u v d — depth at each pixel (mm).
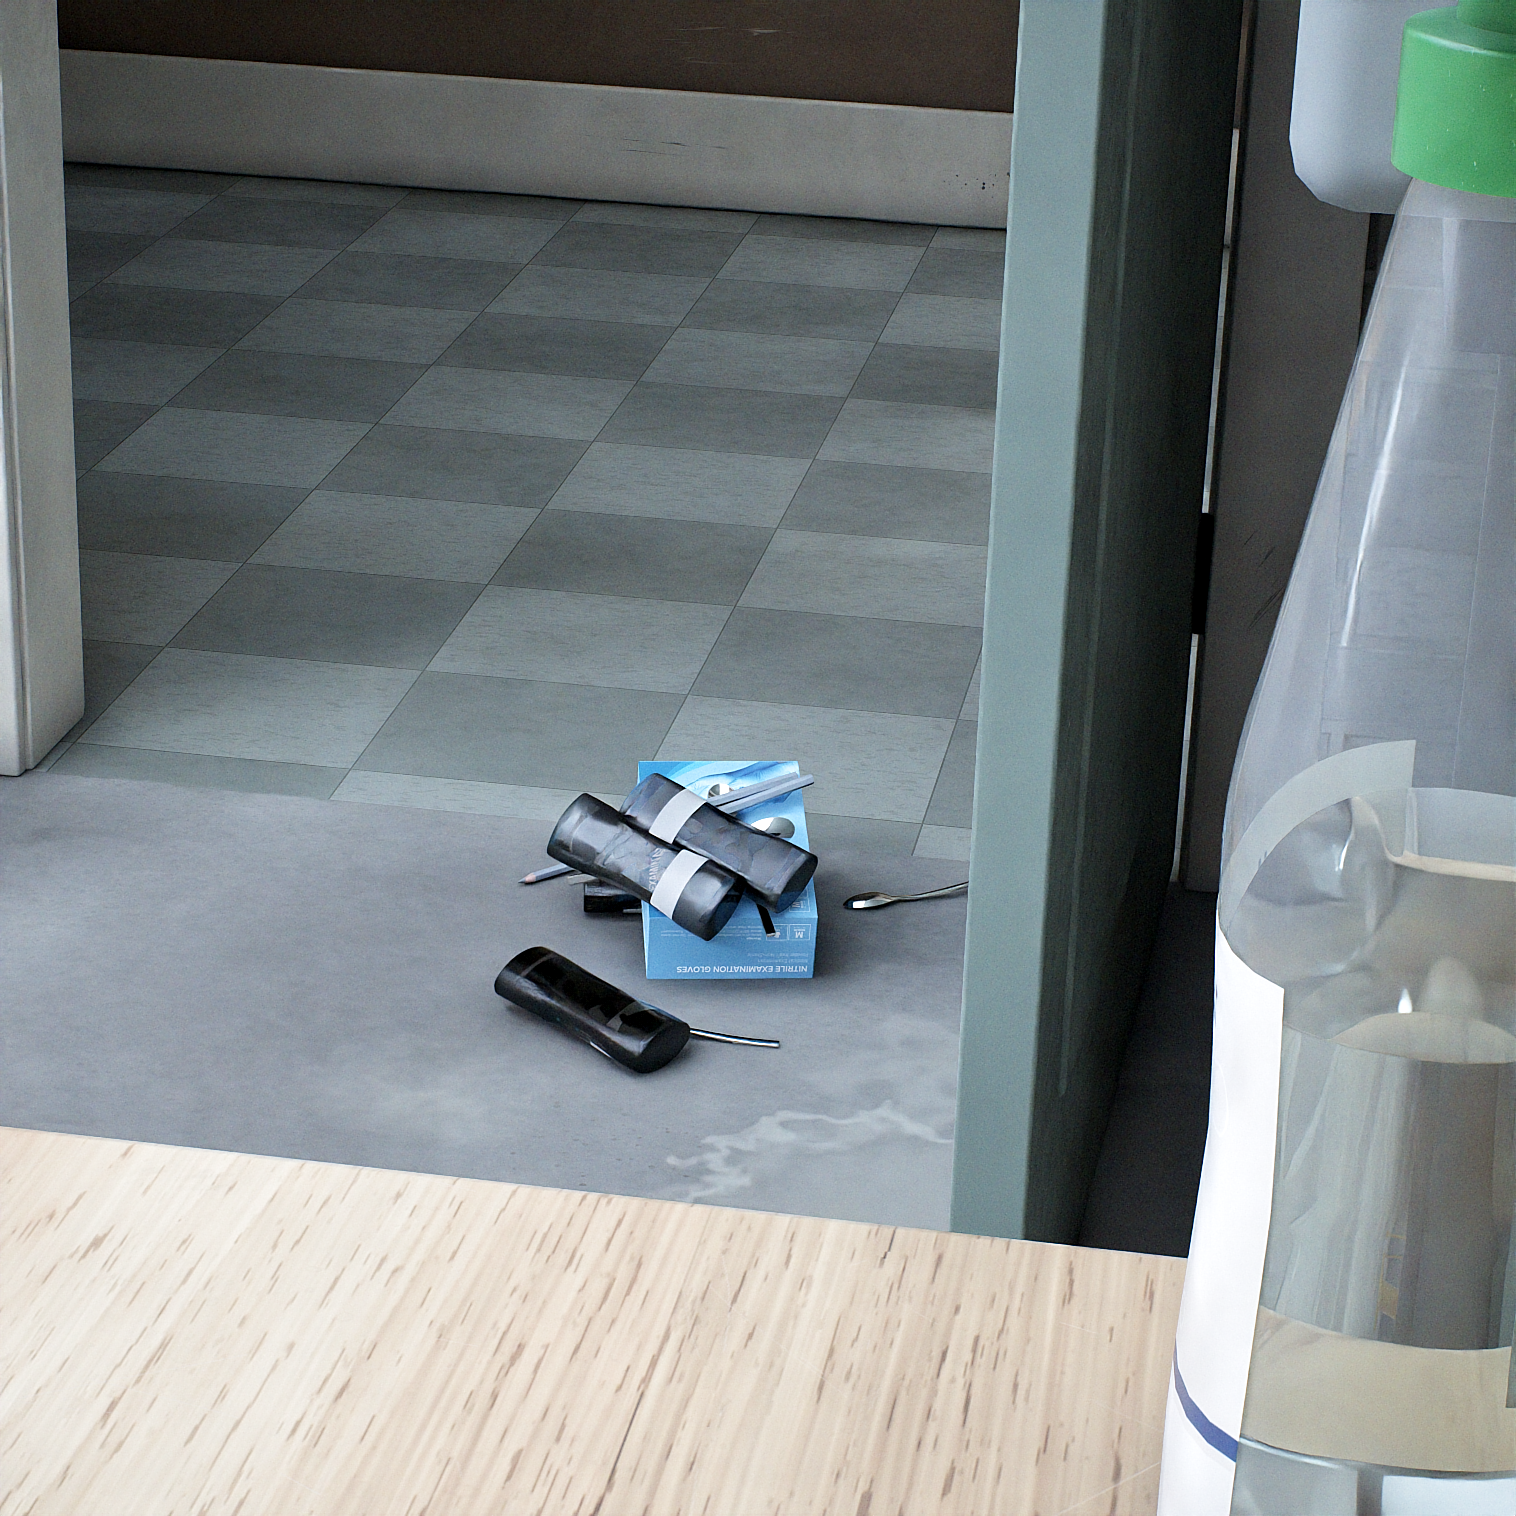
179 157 4780
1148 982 2579
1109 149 1704
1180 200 2094
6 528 2781
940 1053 2464
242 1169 626
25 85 2717
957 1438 555
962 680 3128
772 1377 569
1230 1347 471
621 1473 543
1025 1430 557
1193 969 2601
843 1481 543
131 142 4783
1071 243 1673
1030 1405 564
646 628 3222
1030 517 1724
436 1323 581
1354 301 2545
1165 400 2140
